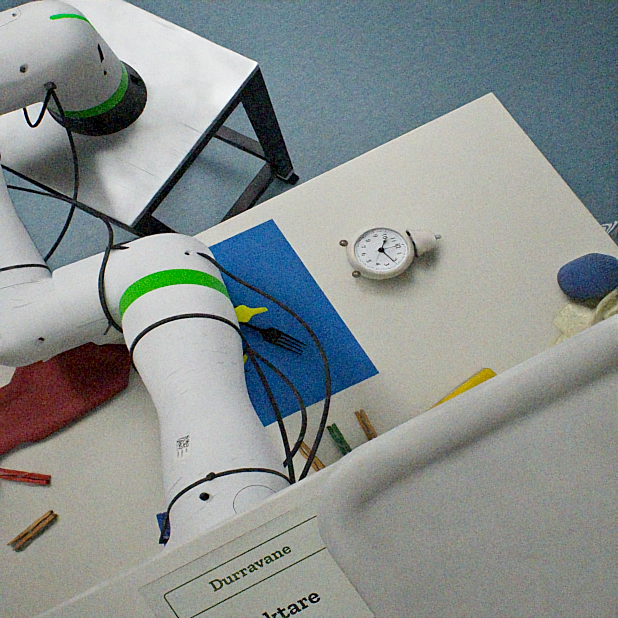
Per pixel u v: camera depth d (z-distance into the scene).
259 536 0.519
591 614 0.314
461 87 1.978
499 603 0.314
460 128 1.067
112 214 1.152
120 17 1.200
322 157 1.948
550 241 1.043
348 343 1.020
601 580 0.316
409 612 0.310
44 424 0.990
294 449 0.723
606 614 0.314
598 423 0.325
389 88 1.977
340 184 1.054
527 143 1.064
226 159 1.946
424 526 0.319
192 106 1.178
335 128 1.960
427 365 1.017
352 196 1.052
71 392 1.003
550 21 2.006
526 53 1.992
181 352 0.737
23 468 0.995
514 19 2.007
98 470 0.995
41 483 0.982
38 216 1.922
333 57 1.989
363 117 1.964
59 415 0.993
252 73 1.193
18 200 1.928
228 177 1.939
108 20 1.199
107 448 0.999
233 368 0.745
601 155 1.951
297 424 1.005
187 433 0.652
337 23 2.003
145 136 1.171
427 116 1.965
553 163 1.948
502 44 1.996
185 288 0.809
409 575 0.316
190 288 0.811
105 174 1.161
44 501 0.989
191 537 0.534
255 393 1.010
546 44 1.996
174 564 0.520
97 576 0.975
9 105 0.983
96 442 1.000
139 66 1.188
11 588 0.972
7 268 0.884
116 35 1.195
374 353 1.019
